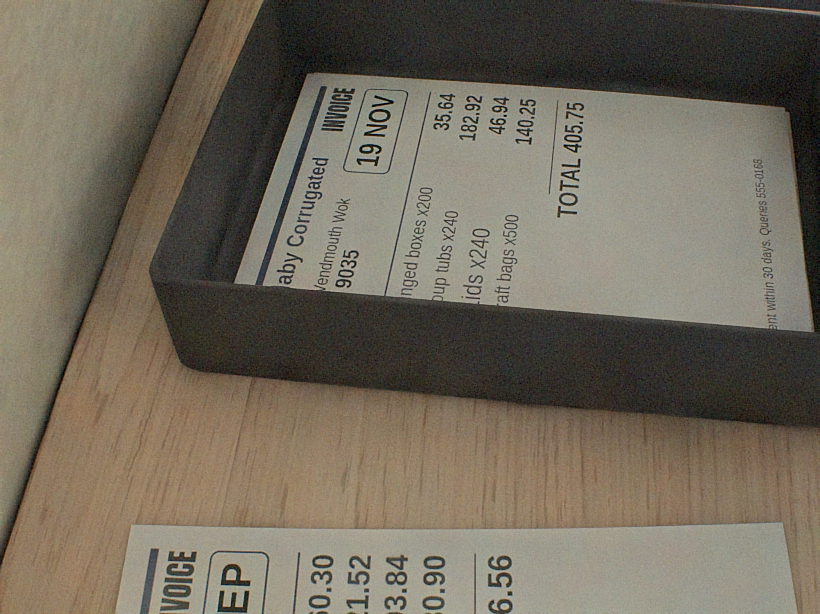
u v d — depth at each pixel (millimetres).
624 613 316
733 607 314
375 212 418
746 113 448
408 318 339
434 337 345
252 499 349
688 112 449
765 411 350
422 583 325
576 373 349
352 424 366
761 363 331
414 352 352
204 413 371
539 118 450
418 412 368
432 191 424
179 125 471
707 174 424
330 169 435
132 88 449
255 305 346
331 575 328
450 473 352
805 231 410
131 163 454
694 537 331
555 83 472
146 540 338
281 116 466
